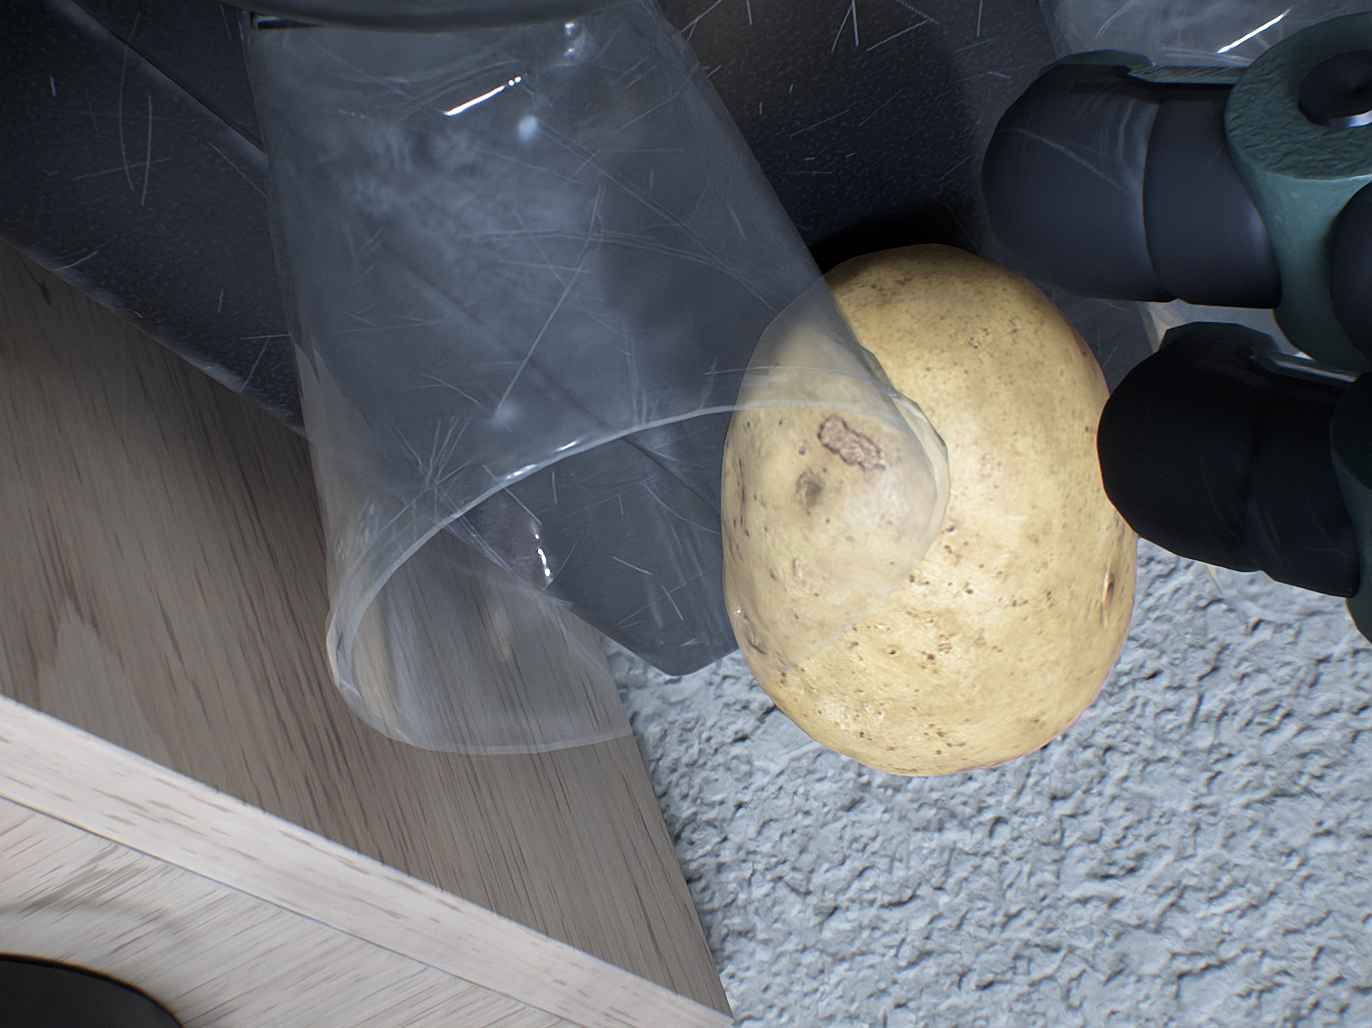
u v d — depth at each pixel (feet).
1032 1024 1.982
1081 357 1.550
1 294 1.534
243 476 1.707
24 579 1.405
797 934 2.077
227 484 1.680
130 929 1.583
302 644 1.666
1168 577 2.039
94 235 1.397
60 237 1.390
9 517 1.422
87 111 1.320
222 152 1.375
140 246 1.415
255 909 1.612
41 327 1.558
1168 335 0.529
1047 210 0.485
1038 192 0.485
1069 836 2.012
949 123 1.546
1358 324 0.454
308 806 1.569
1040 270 0.495
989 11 1.473
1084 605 1.590
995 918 2.017
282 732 1.585
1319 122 0.458
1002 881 2.023
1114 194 0.478
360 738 1.676
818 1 1.422
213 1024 1.731
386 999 1.784
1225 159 0.468
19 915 1.525
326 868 1.596
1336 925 1.915
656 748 2.171
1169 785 1.993
